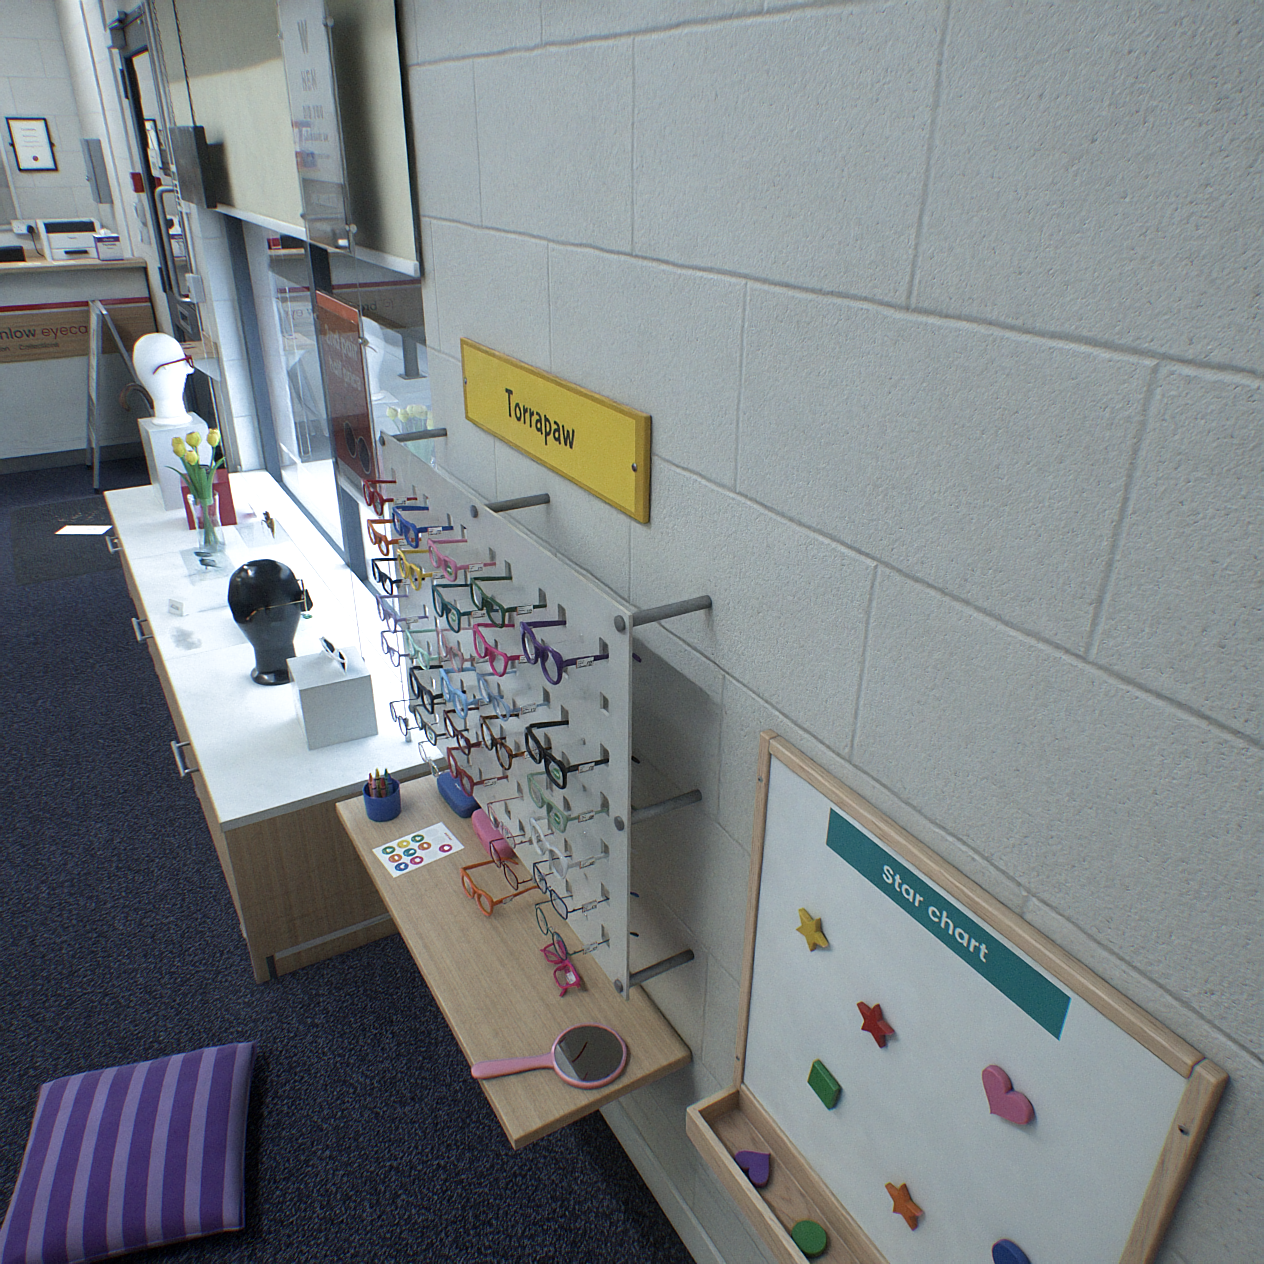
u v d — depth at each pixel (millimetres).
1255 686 641
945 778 908
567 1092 1455
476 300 1597
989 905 874
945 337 795
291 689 2503
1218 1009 717
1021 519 770
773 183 929
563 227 1295
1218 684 662
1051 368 718
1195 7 581
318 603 2960
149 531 3487
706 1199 1605
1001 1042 904
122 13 4030
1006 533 786
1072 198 674
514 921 1770
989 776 860
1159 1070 759
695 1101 1556
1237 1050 711
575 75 1187
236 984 2224
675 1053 1518
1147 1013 767
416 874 1881
